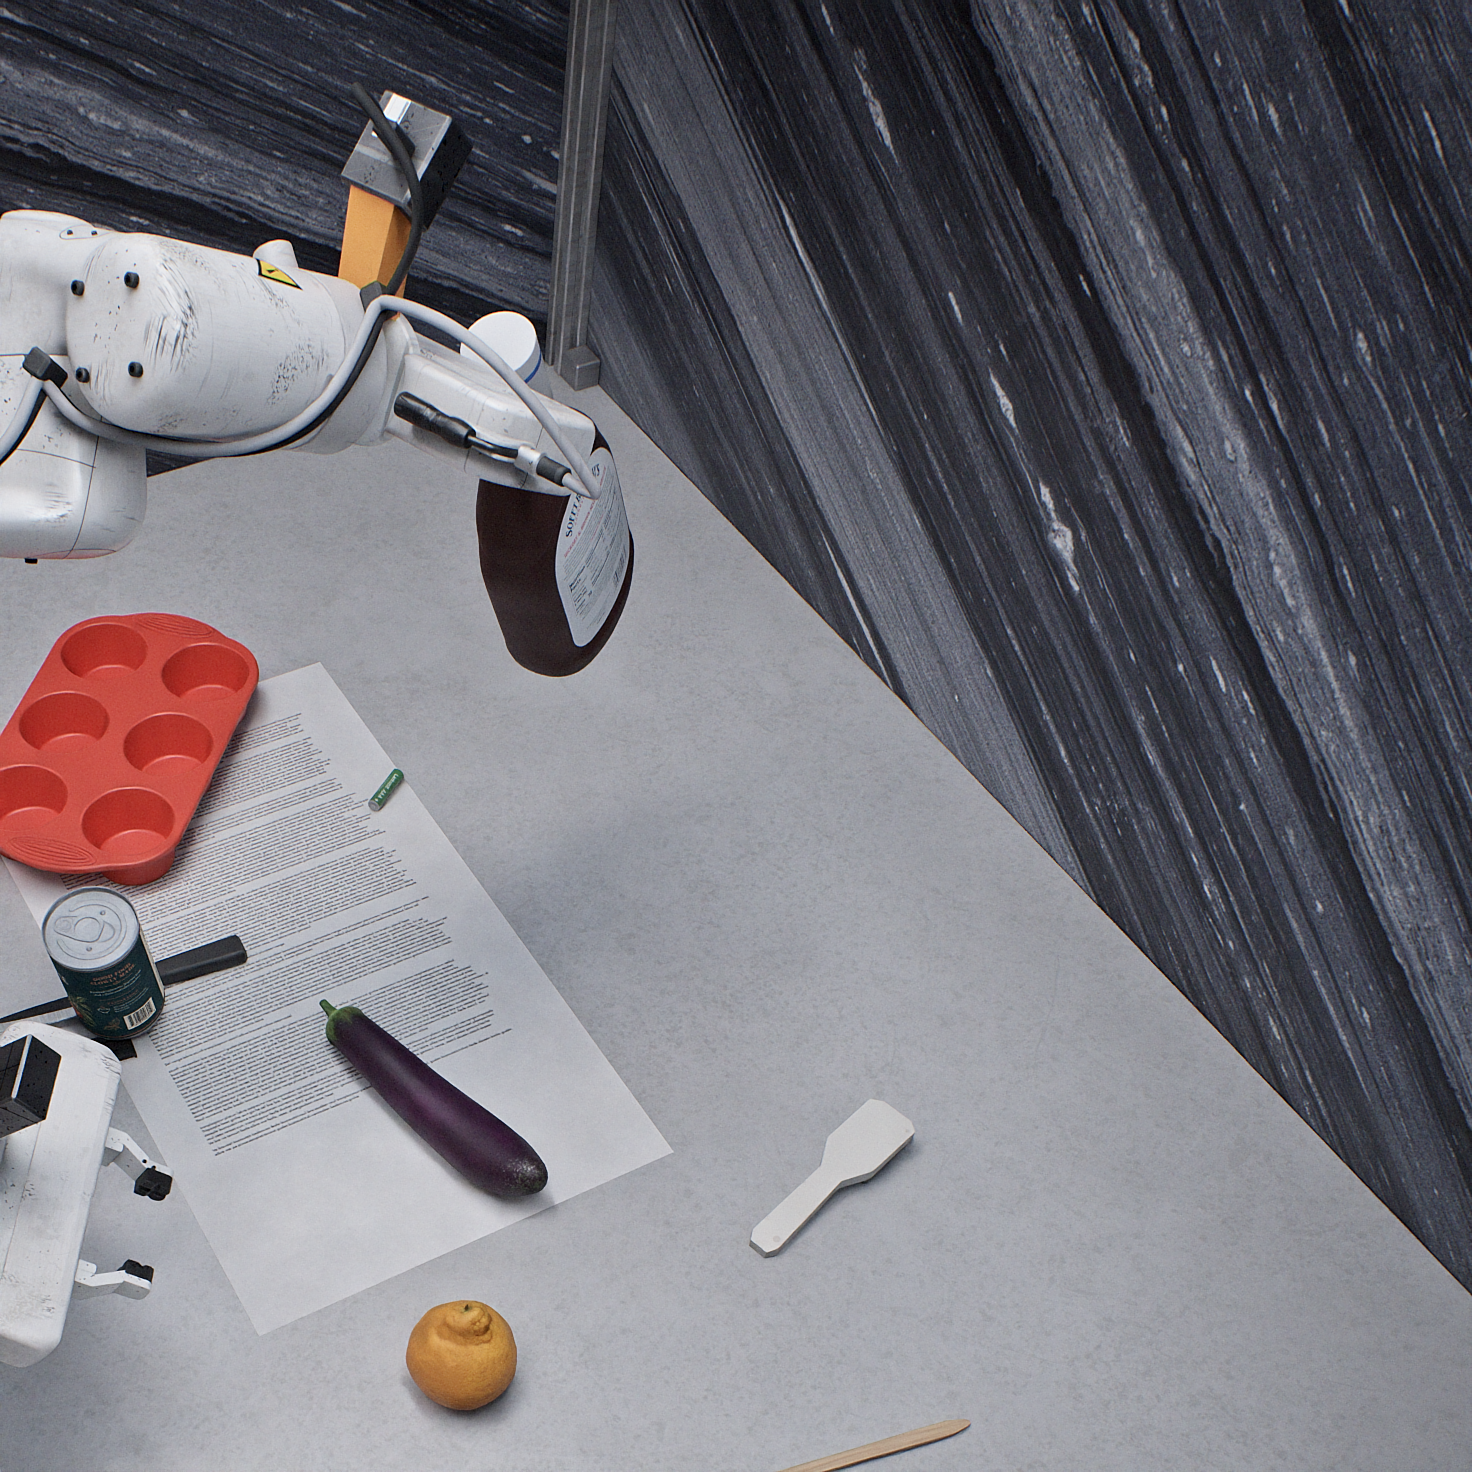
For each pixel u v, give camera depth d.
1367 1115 1.183
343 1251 1.159
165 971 1.265
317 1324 1.129
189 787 1.326
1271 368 1.017
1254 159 0.973
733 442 1.527
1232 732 1.154
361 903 1.323
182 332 0.687
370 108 0.711
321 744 1.414
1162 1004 1.291
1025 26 1.075
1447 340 0.916
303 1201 1.179
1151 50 1.003
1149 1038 1.274
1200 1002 1.285
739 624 1.506
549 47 1.456
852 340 1.334
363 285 0.779
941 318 1.240
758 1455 1.088
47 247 0.715
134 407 0.707
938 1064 1.256
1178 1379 1.124
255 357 0.717
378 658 1.471
